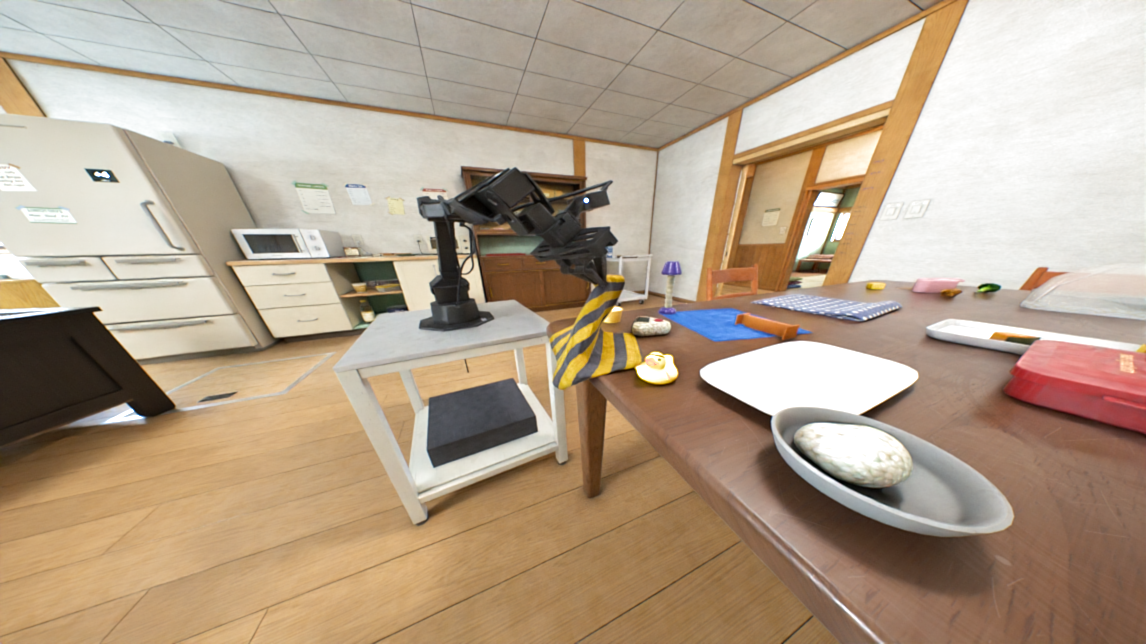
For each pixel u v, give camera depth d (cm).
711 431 23.5
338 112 213.8
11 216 134.9
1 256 179.8
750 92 209.8
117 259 153.3
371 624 52.6
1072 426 23.2
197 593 58.0
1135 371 24.3
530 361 172.8
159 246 157.4
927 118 144.4
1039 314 57.2
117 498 81.1
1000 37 122.1
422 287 233.8
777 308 67.0
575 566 61.5
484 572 60.7
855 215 177.0
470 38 150.4
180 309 171.0
